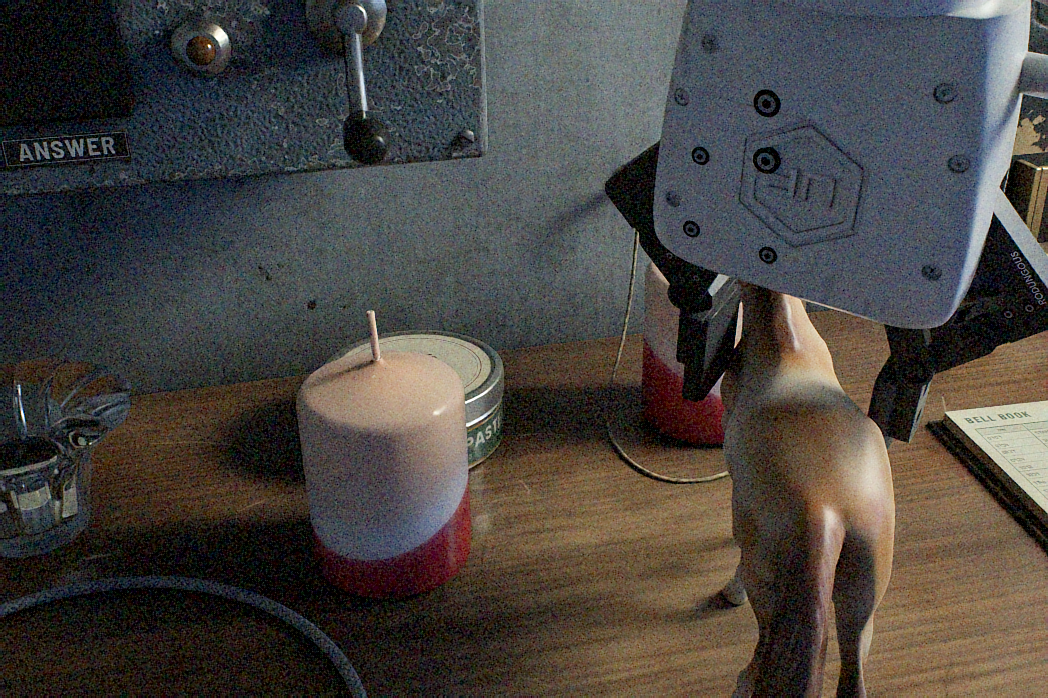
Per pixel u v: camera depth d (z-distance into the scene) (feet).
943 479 1.806
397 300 2.181
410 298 2.186
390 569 1.529
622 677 1.419
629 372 2.158
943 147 0.995
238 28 1.524
